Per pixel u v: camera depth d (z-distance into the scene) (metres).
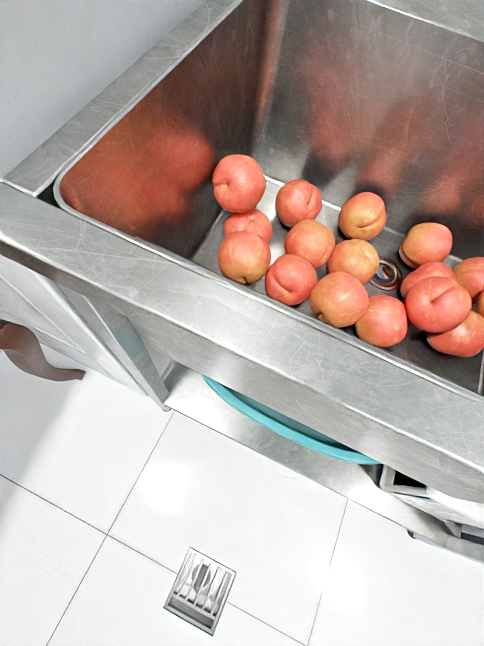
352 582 0.901
